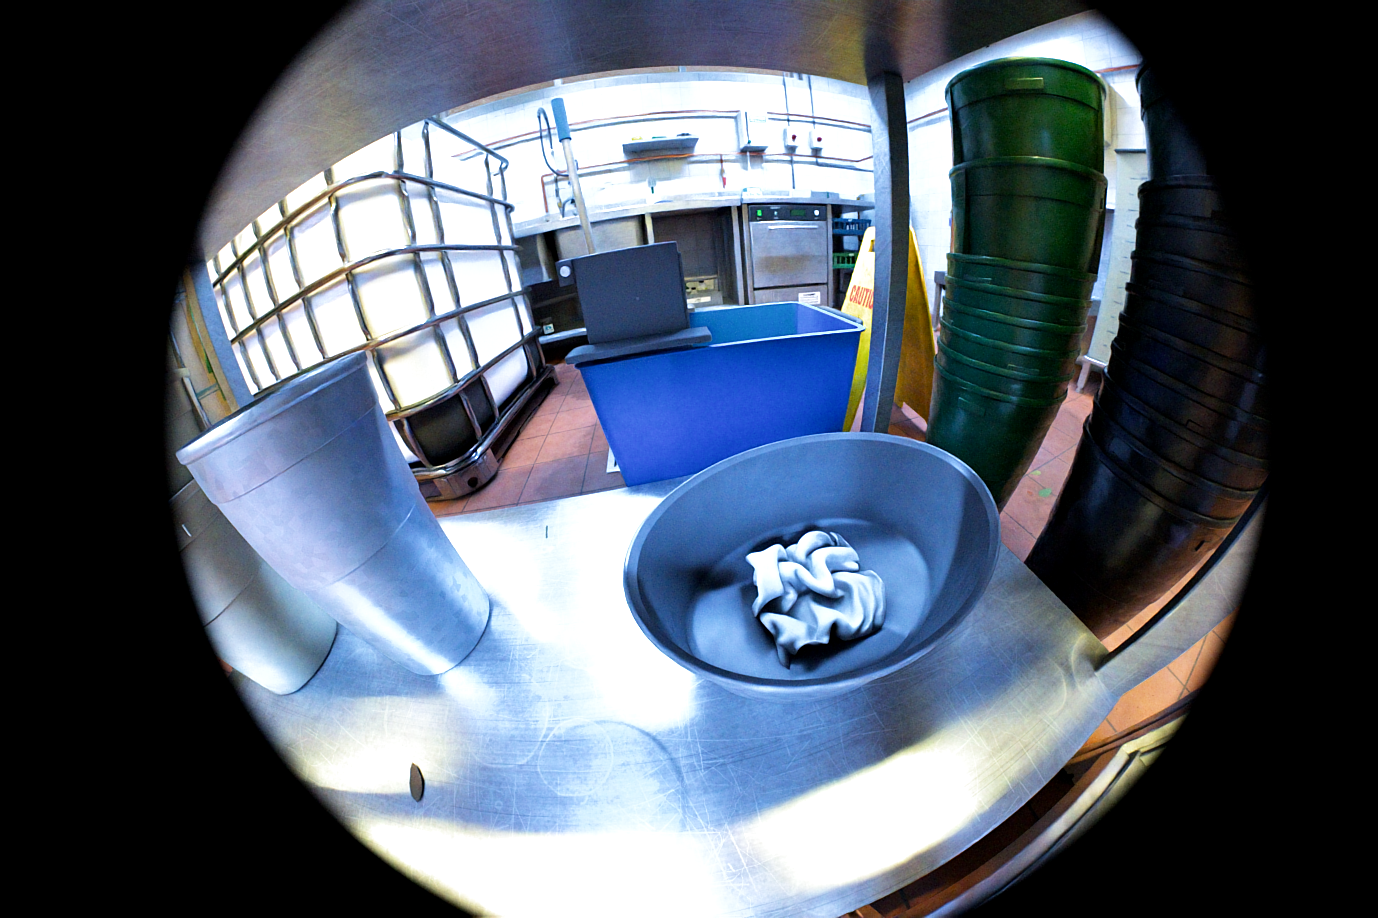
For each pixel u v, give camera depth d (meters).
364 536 0.173
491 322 1.053
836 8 0.173
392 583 0.193
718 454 0.661
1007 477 0.428
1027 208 0.261
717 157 2.091
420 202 0.617
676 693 0.246
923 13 0.153
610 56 0.241
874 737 0.186
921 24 0.171
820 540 0.366
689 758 0.191
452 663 0.244
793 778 0.169
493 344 1.061
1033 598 0.252
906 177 0.360
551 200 1.969
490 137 1.613
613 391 0.551
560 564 0.394
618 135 1.861
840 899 0.077
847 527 0.406
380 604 0.181
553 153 1.759
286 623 0.163
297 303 0.467
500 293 1.130
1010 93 0.202
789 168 2.227
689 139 1.860
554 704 0.230
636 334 0.562
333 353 0.562
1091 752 0.129
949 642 0.245
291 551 0.119
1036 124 0.203
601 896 0.083
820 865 0.103
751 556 0.330
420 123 1.369
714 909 0.080
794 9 0.182
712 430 0.628
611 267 0.502
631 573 0.231
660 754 0.194
